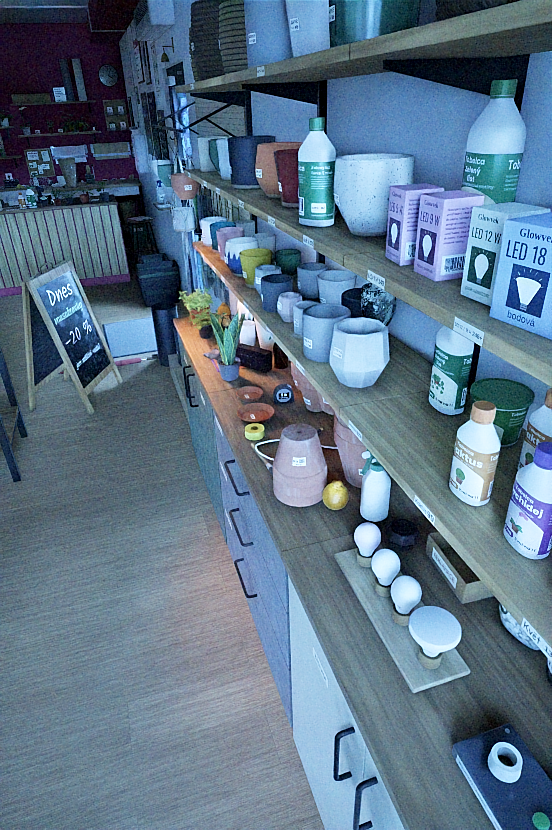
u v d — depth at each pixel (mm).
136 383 4120
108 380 4185
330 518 1393
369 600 1145
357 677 1007
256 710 1862
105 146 8003
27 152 7877
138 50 5603
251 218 2623
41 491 2990
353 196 1042
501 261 646
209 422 2220
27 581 2418
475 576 1201
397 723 930
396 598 1049
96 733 1815
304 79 1475
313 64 958
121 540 2624
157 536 2639
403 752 888
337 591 1185
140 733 1809
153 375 4232
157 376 4213
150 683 1965
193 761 1725
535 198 953
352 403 1157
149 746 1771
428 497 876
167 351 4288
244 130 2492
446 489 892
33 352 3617
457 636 949
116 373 4076
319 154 1133
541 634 648
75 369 3620
